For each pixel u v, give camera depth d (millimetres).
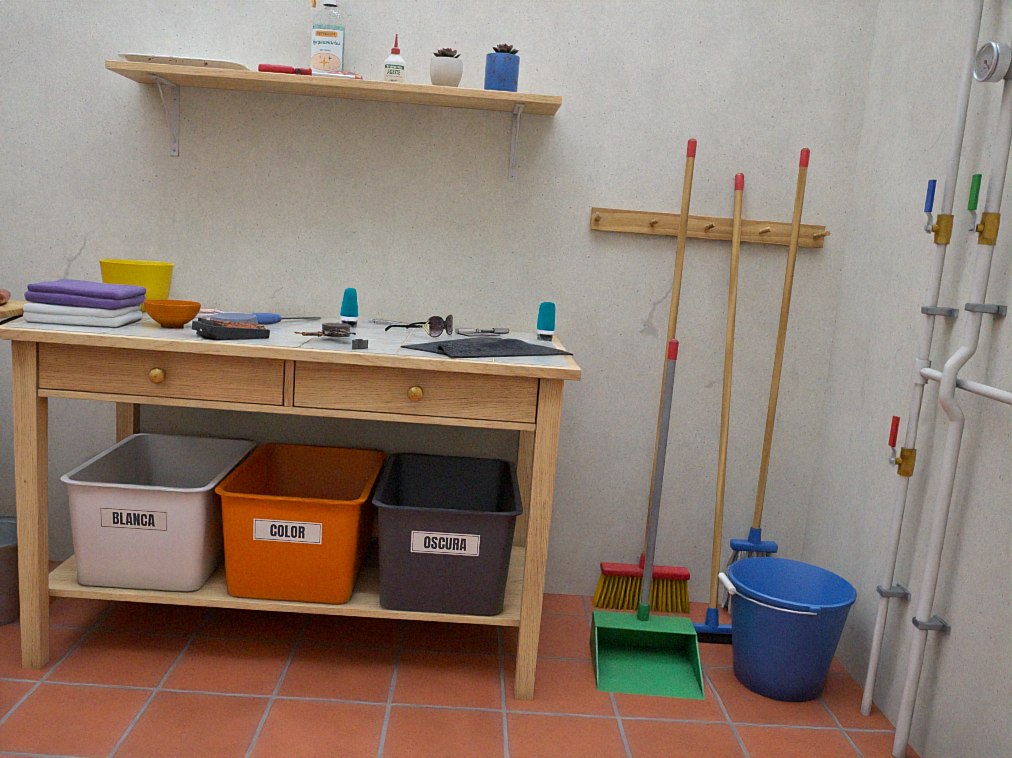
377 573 2096
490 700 1875
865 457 2121
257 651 2008
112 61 2012
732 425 2401
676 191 2289
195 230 2279
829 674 2108
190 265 2294
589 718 1833
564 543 2448
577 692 1937
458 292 2322
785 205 2301
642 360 2364
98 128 2229
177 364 1747
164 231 2277
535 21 2208
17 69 2199
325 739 1685
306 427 2375
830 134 2272
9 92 2209
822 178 2291
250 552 1873
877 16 2220
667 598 2410
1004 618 1536
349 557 1886
